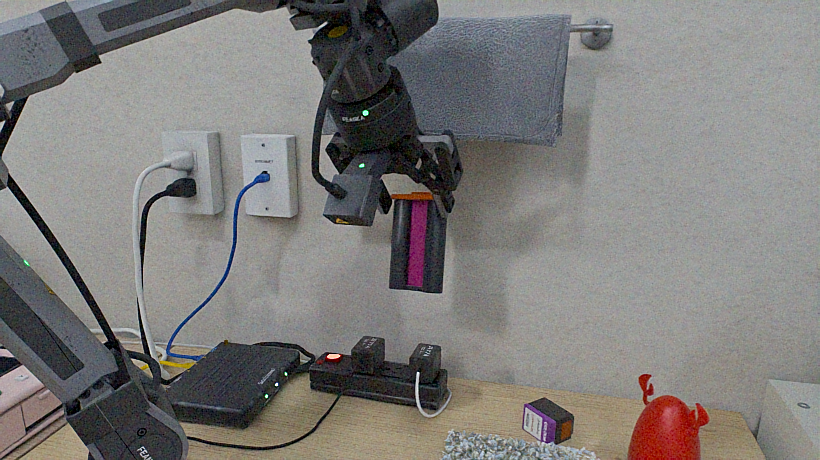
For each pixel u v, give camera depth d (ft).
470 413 2.489
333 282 2.870
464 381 2.746
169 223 2.996
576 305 2.623
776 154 2.284
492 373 2.803
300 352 3.019
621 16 2.282
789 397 2.321
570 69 2.373
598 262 2.551
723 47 2.230
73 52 1.268
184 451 1.563
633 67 2.319
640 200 2.444
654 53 2.289
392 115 1.735
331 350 2.974
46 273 3.263
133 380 1.446
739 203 2.360
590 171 2.459
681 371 2.593
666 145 2.366
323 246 2.832
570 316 2.642
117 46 1.326
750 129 2.282
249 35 2.642
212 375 2.586
